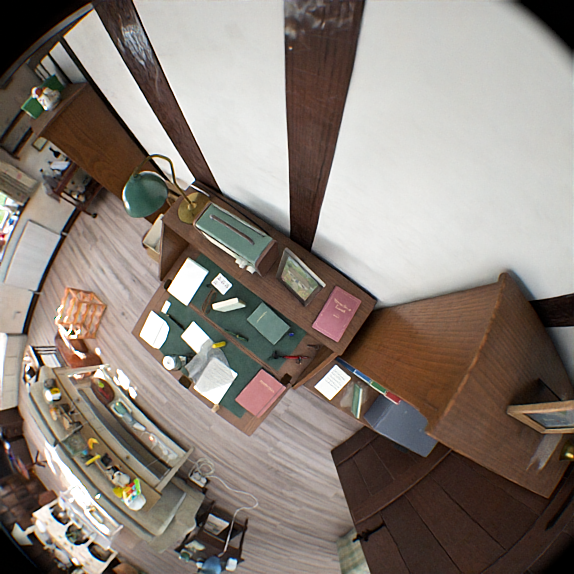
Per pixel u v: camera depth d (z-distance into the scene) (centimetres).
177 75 28.1
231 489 164.9
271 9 10.7
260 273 75.5
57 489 140.3
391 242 45.9
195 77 27.7
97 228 197.5
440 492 64.6
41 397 93.8
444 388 27.0
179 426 173.2
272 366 107.2
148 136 70.9
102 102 49.6
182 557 86.8
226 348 108.0
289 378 106.5
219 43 18.0
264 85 25.0
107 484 87.7
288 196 57.8
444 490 64.2
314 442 173.5
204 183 88.7
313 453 172.0
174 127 51.9
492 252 26.0
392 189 32.1
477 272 32.3
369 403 105.0
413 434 85.4
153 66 25.5
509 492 35.6
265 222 89.9
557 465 18.2
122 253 193.4
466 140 15.8
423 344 41.0
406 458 104.7
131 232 196.3
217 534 140.4
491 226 22.7
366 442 147.1
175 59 23.1
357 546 123.3
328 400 105.2
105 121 59.1
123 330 183.6
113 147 74.7
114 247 194.3
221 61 22.1
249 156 49.4
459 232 28.8
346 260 71.8
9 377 140.6
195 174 84.2
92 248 194.3
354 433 174.6
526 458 19.8
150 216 137.4
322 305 81.4
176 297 110.0
